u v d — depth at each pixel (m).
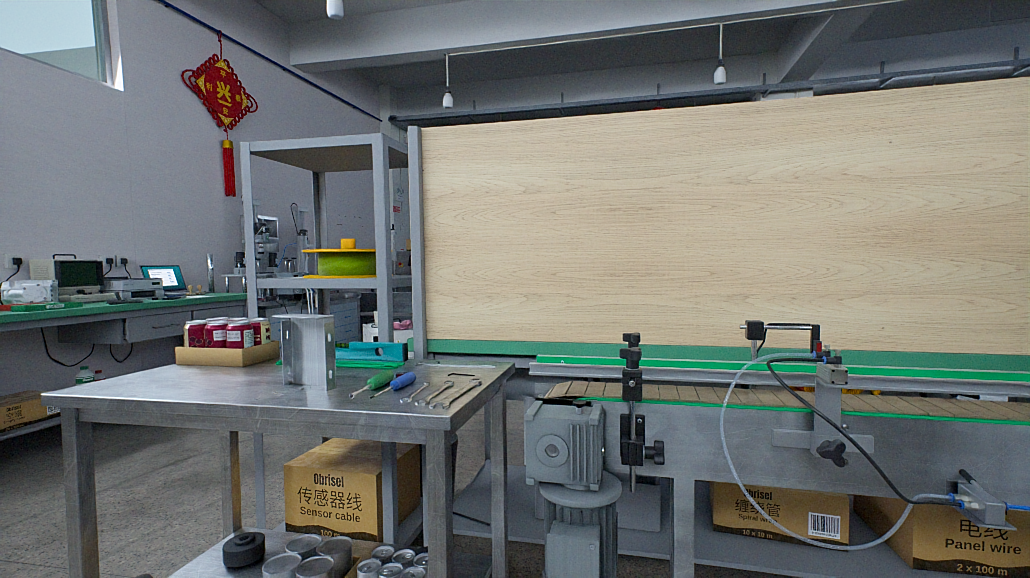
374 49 5.282
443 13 5.090
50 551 1.879
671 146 1.324
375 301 5.927
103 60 3.733
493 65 6.675
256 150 1.630
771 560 1.441
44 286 2.899
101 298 3.239
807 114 1.249
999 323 1.189
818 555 1.465
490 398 1.275
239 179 4.820
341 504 1.696
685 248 1.332
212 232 4.519
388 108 7.366
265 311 4.147
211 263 4.261
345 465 1.734
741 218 1.297
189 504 2.207
